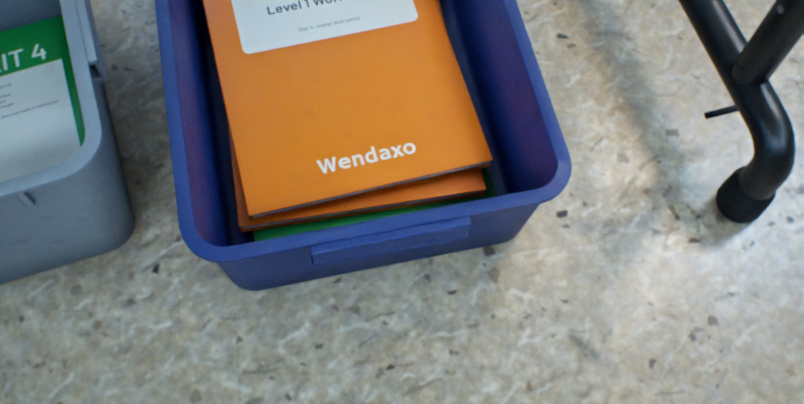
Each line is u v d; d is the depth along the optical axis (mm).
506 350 658
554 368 653
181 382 638
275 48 732
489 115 745
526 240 702
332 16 750
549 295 680
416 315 669
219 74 717
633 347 663
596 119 758
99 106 649
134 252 684
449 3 806
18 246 609
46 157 664
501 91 702
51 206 569
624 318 674
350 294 674
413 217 575
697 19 689
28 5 742
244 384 639
